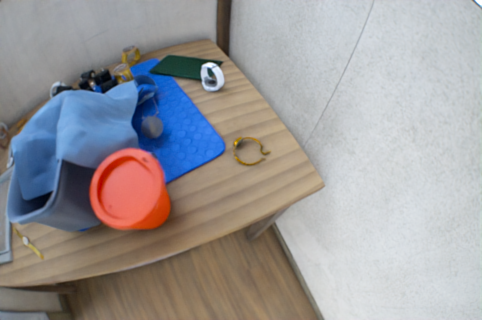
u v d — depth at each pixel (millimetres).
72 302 587
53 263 201
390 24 147
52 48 318
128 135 242
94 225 241
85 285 668
